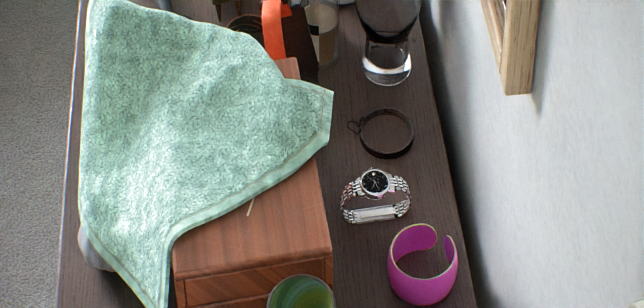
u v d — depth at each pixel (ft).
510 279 3.743
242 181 3.703
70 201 4.295
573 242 2.962
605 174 2.654
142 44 4.052
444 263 4.104
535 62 3.254
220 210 3.622
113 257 3.879
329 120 3.896
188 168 3.735
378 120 4.551
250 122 3.832
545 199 3.231
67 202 4.292
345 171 4.383
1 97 8.855
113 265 3.887
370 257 4.124
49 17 9.447
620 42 2.486
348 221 4.209
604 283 2.705
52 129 8.630
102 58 4.040
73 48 9.201
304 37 4.550
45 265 7.813
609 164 2.619
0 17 9.460
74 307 3.987
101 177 3.975
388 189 4.136
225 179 3.709
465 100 4.354
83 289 4.037
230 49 3.985
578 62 2.823
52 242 7.941
